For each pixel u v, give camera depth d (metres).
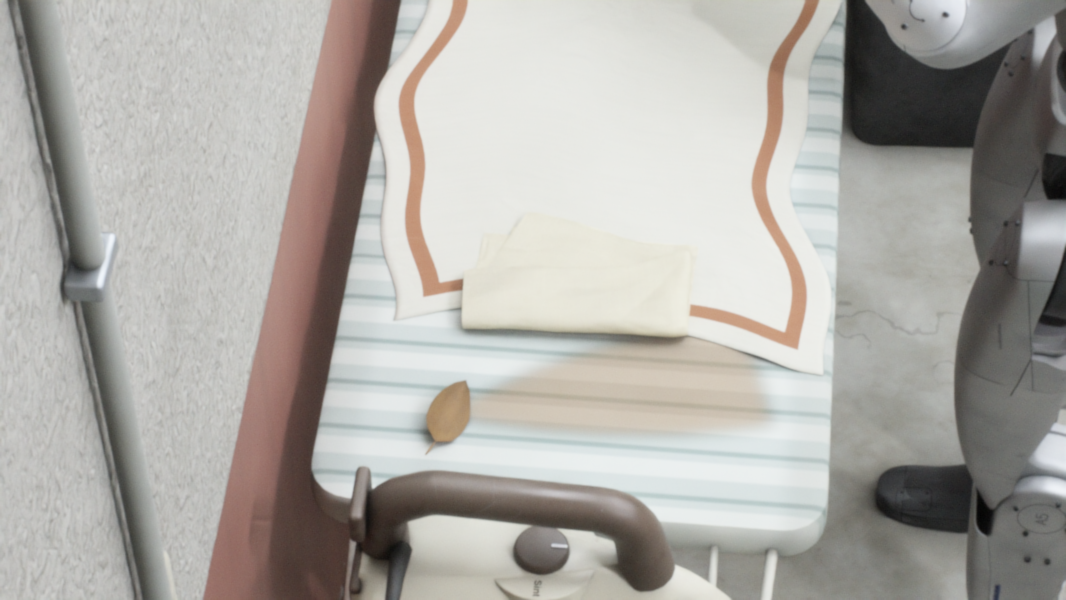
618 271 1.976
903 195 3.206
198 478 1.628
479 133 2.084
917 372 3.032
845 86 3.325
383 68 2.319
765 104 2.101
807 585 2.847
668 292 1.954
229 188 1.662
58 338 1.266
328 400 1.917
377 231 2.020
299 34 1.880
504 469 1.875
